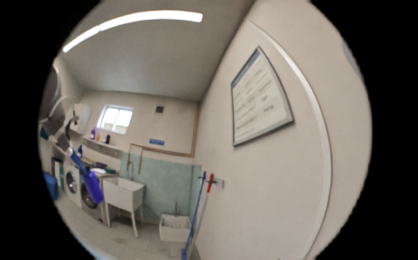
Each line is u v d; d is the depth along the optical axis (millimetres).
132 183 1333
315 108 158
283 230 149
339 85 71
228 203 516
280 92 285
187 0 401
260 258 132
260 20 341
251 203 347
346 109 63
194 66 1372
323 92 131
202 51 1108
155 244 718
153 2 338
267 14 255
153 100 2021
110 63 1026
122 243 431
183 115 2105
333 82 89
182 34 852
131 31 637
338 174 70
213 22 687
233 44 817
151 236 878
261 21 335
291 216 155
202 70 1442
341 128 82
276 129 315
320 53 96
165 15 532
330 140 115
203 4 461
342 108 75
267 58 351
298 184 184
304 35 121
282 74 288
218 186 670
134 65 1235
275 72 312
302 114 214
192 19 624
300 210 138
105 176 945
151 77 1565
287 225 148
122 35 636
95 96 1570
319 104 151
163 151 1790
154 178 1588
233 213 436
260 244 186
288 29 179
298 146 219
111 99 1721
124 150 1563
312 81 163
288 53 233
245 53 580
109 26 363
